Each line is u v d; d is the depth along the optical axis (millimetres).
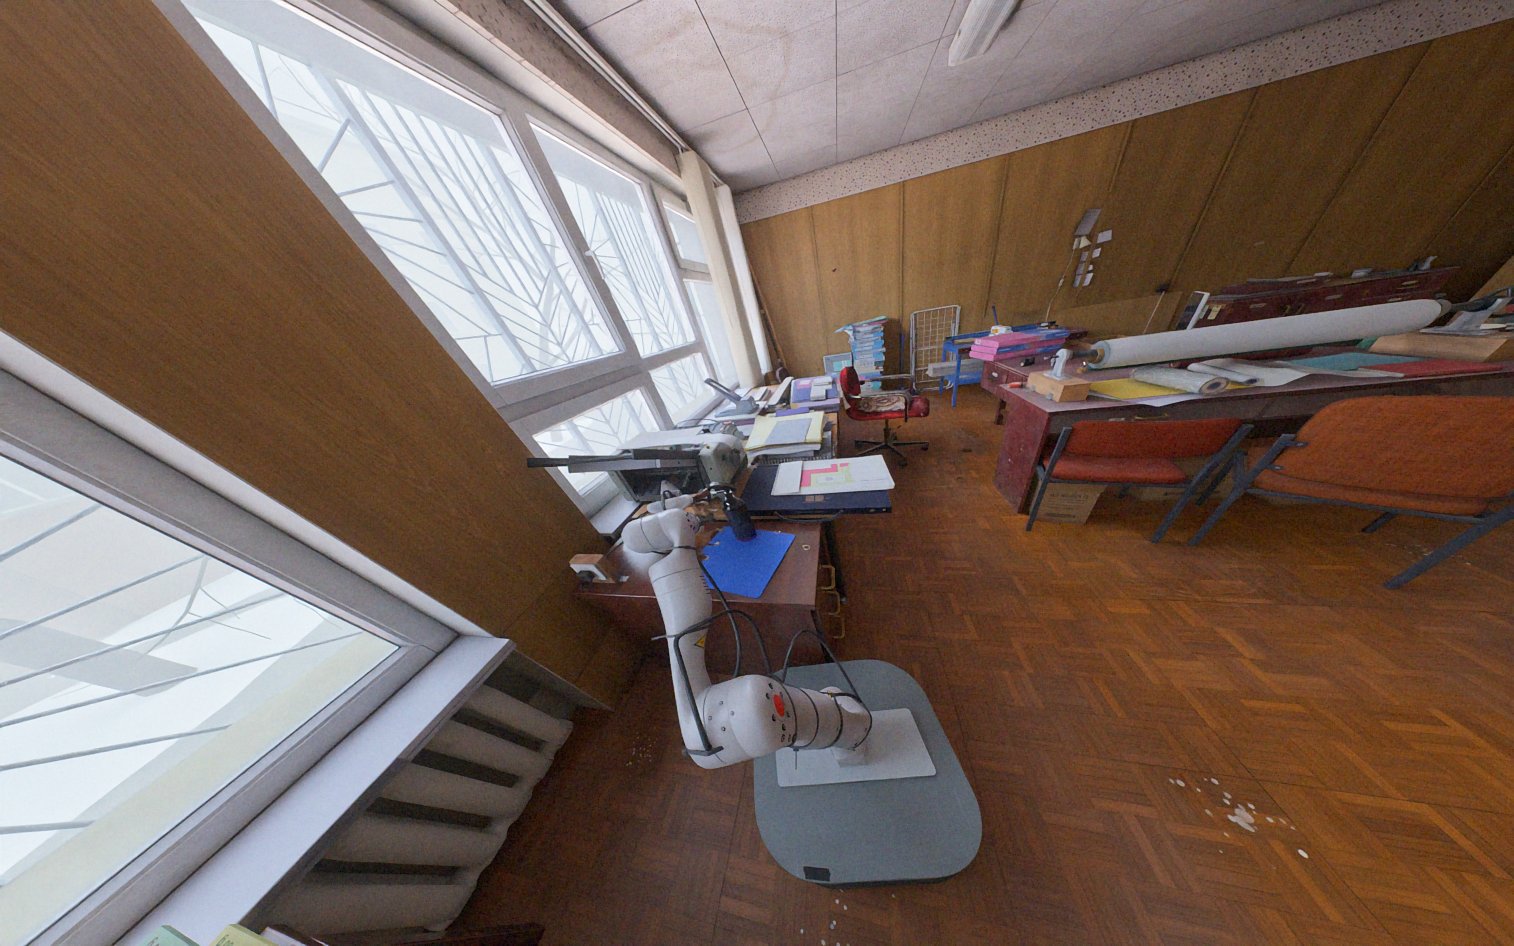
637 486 1424
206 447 515
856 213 3293
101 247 455
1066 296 3446
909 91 2142
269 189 597
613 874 875
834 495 1170
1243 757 871
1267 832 758
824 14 1444
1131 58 2249
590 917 816
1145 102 2569
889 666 988
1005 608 1364
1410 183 2616
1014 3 1488
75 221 441
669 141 2154
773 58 1642
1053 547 1608
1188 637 1150
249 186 577
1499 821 719
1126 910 700
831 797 750
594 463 1052
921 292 3636
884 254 3470
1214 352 1386
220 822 562
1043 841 802
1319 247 2922
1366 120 2463
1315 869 705
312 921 573
